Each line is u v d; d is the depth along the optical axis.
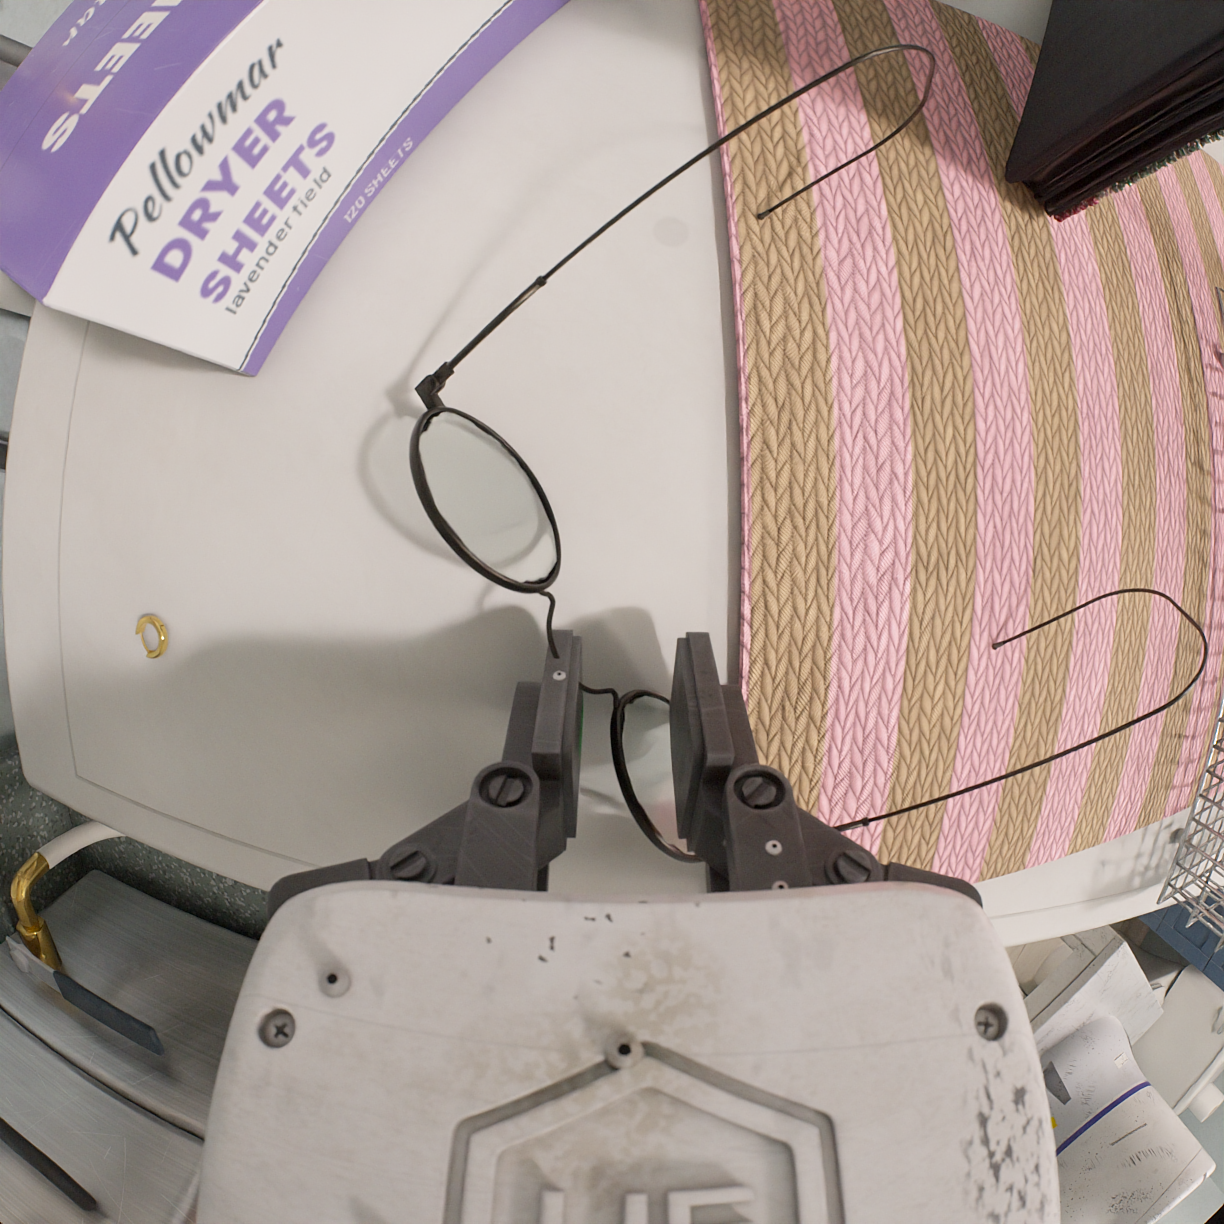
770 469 0.138
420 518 0.144
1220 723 0.154
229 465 0.141
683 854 0.124
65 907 0.193
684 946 0.058
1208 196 0.116
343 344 0.136
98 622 0.147
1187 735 0.154
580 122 0.127
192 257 0.086
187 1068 0.144
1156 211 0.121
